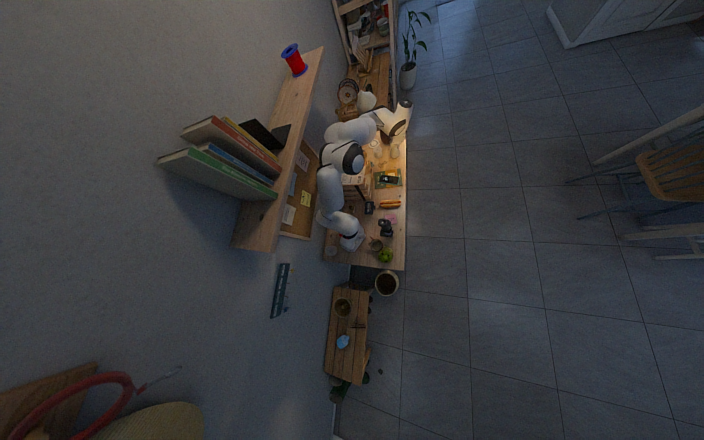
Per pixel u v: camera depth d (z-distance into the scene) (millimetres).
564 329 1070
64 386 222
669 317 917
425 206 1680
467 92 1898
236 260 522
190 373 393
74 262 240
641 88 1301
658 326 922
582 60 1542
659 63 1304
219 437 456
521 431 995
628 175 1178
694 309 890
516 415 1026
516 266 1273
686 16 1290
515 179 1457
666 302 938
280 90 681
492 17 2111
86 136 248
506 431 1018
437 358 1275
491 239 1391
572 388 975
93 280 258
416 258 1564
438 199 1654
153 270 331
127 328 294
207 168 307
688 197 766
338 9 1151
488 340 1199
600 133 1319
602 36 1503
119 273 286
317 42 965
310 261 983
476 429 1071
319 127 1039
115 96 274
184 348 382
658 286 969
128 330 295
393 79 1612
